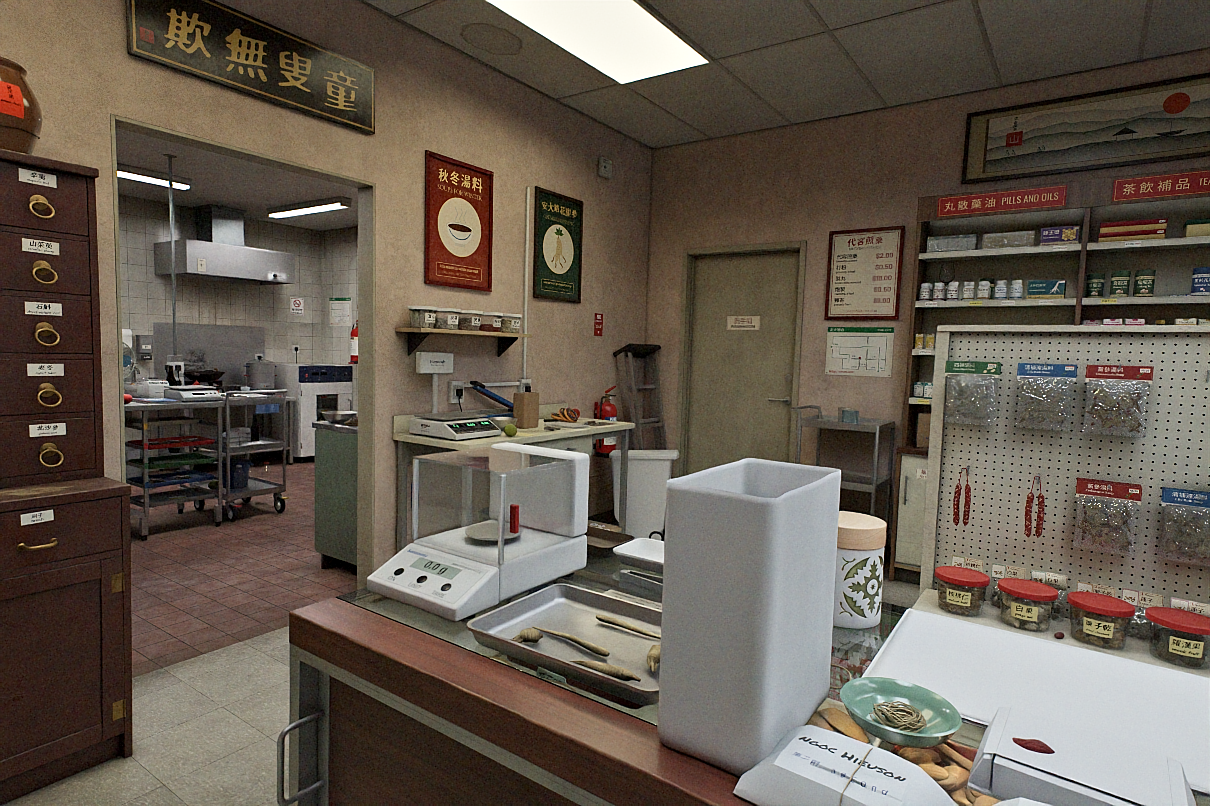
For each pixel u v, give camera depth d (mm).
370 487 3396
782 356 4839
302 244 7727
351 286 7609
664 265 5267
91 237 2133
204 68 2619
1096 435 2155
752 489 780
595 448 4903
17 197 1987
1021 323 3912
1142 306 3603
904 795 526
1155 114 3551
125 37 2432
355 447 3699
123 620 2110
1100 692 764
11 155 1955
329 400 7847
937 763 934
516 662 1212
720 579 595
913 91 4021
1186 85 3481
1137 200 3391
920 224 3963
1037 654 855
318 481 3919
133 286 6417
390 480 3476
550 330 4429
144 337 6430
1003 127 3932
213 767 2107
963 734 2161
